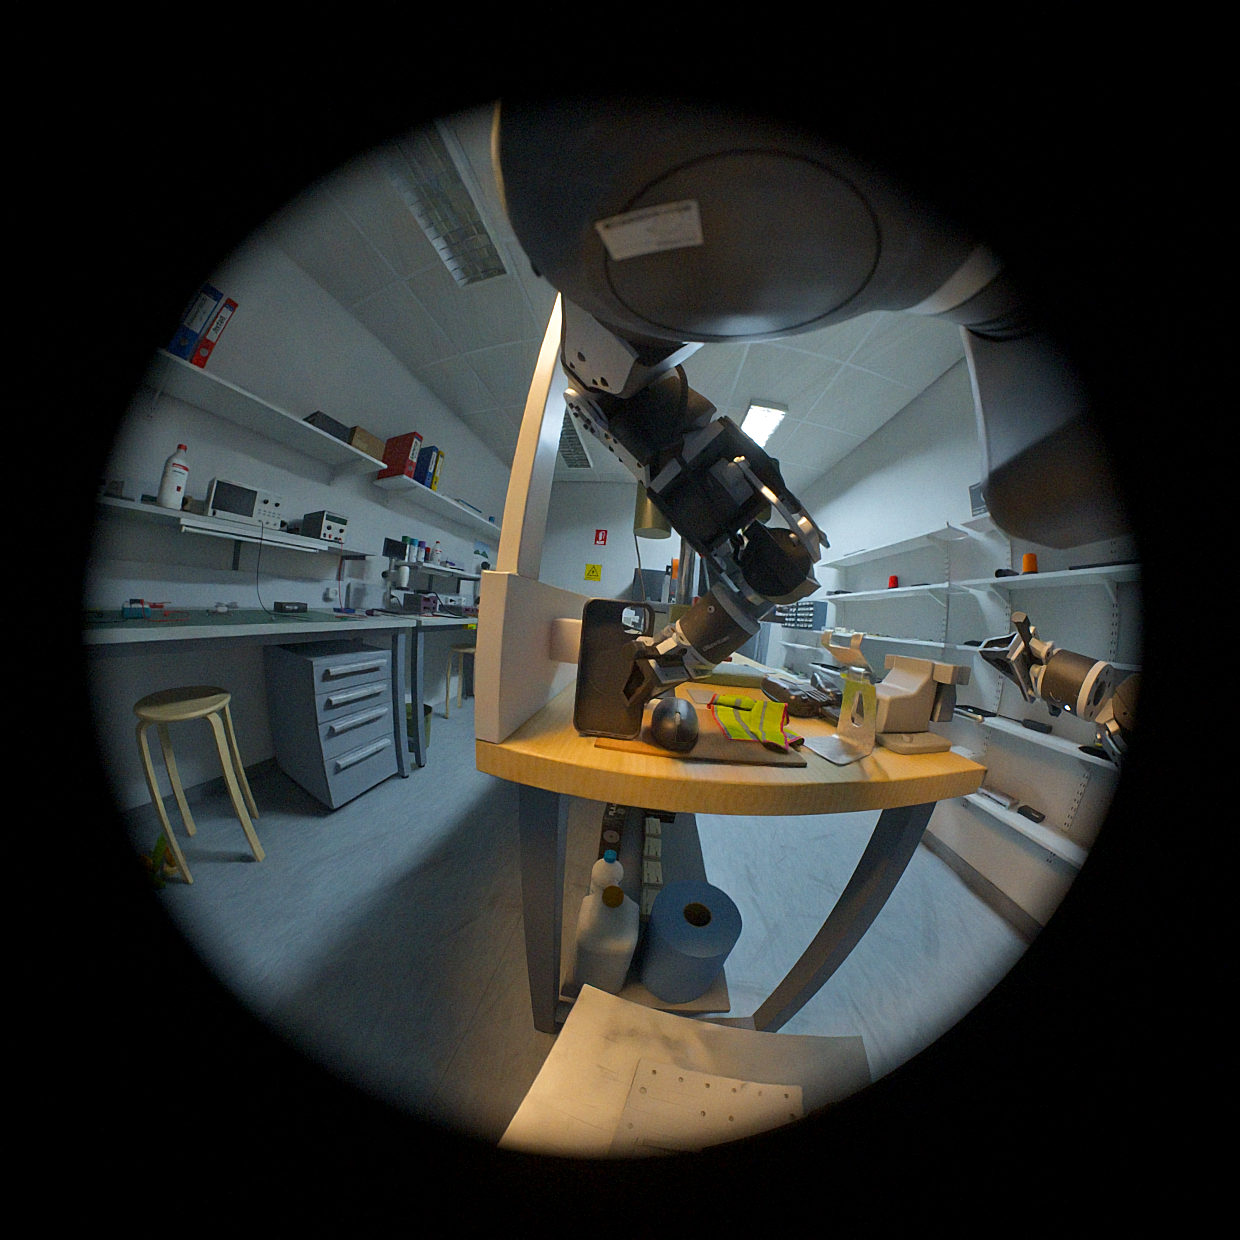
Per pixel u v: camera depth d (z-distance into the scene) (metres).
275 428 0.659
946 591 0.950
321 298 0.604
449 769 1.428
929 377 0.822
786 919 0.641
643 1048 0.158
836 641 1.994
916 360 0.776
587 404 0.194
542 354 0.259
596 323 0.093
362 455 1.050
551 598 0.370
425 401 1.629
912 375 0.875
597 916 0.410
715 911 0.429
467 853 0.878
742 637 0.217
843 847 0.944
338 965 0.297
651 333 0.064
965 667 0.241
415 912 0.561
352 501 1.296
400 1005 0.277
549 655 0.386
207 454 0.455
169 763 0.308
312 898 0.436
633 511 3.334
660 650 0.223
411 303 0.870
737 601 0.230
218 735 0.413
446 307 0.953
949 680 0.247
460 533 2.459
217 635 0.390
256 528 0.627
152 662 0.347
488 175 0.336
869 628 1.650
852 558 1.717
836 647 0.282
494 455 2.743
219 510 0.486
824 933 0.264
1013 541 0.589
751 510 0.206
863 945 0.453
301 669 0.779
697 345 0.107
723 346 1.193
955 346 0.566
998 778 0.548
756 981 0.440
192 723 0.493
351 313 0.801
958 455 0.818
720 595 0.217
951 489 0.908
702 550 0.215
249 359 0.457
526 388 1.727
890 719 0.289
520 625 0.285
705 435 0.180
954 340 0.542
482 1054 0.228
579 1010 0.209
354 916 0.457
